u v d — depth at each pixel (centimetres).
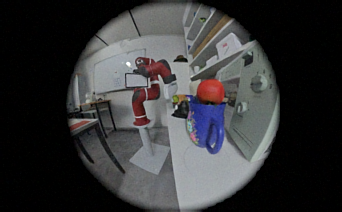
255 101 7.7
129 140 111.2
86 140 74.4
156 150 90.7
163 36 117.2
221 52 33.4
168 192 33.8
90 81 108.6
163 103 151.7
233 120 14.8
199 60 74.8
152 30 98.7
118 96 134.3
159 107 152.3
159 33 112.0
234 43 21.2
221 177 6.3
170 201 25.2
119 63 115.5
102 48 93.7
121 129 150.5
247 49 8.3
